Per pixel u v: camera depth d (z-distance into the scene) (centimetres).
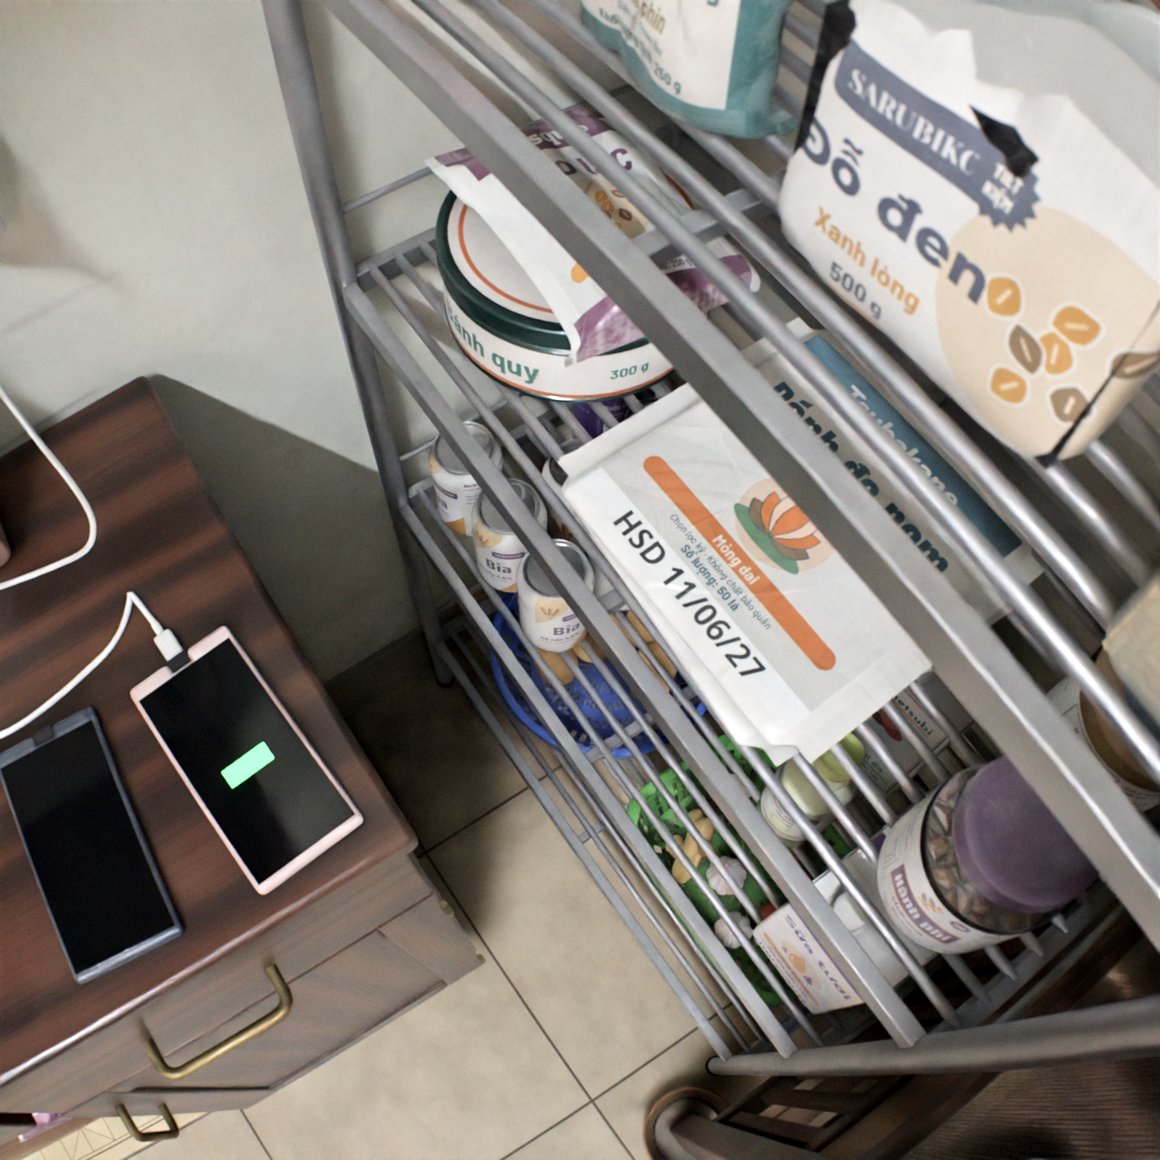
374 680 144.5
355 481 105.4
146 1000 55.0
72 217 60.9
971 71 24.9
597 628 63.5
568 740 94.4
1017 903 43.9
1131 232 23.3
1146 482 65.7
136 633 64.8
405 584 129.6
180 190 64.9
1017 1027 40.3
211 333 77.3
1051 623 30.0
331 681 137.7
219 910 57.3
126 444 71.2
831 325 35.2
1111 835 27.3
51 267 62.9
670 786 121.5
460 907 136.9
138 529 68.2
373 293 85.0
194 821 59.6
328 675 136.6
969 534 31.3
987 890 44.8
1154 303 24.3
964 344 31.0
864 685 59.4
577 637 95.2
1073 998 56.9
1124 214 23.2
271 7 52.8
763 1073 94.2
